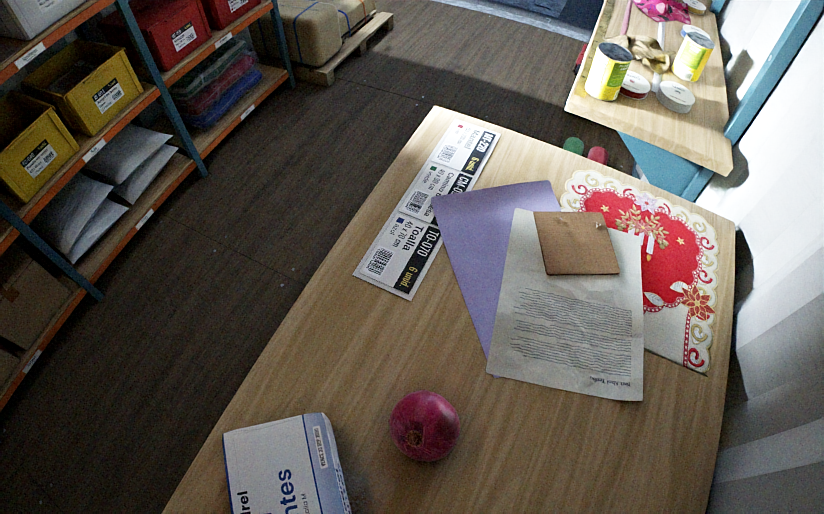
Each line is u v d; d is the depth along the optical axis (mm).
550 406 513
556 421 502
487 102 2209
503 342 558
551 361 543
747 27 931
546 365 540
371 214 670
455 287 602
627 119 804
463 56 2455
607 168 727
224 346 1499
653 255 626
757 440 450
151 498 1206
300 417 445
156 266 1682
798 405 399
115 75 1298
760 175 632
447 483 467
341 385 530
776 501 334
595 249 627
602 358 543
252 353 1487
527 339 559
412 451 442
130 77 1361
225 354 1483
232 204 1850
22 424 1301
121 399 1380
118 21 1400
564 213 663
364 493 462
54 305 1392
